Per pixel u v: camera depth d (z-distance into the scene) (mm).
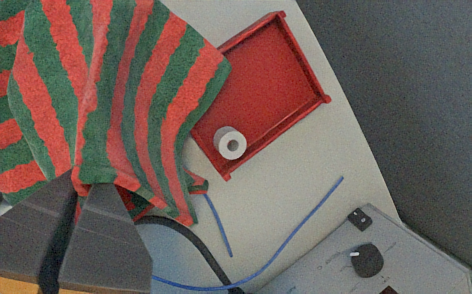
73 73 183
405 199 571
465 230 442
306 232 312
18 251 99
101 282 97
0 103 195
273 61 264
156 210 267
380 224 287
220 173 260
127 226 120
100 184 140
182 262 284
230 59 254
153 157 201
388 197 332
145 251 111
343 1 391
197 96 228
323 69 280
